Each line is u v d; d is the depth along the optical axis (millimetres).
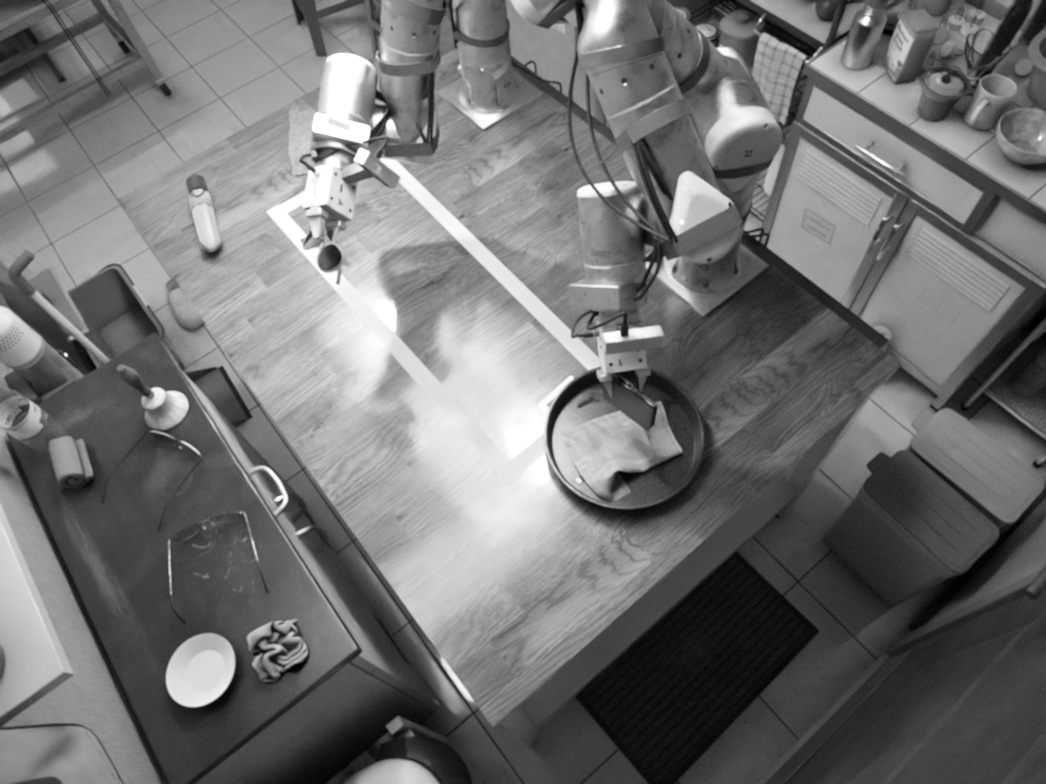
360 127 1263
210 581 1202
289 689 1110
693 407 1334
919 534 1643
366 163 1215
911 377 2291
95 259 2778
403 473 1350
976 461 1714
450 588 1239
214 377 2468
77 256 2792
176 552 1231
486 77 1729
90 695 1061
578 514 1288
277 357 1496
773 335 1441
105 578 1216
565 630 1192
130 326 2601
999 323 1827
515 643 1188
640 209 1117
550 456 1305
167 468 1310
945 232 1799
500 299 1529
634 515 1280
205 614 1175
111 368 1427
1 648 728
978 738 887
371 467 1360
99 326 2584
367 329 1515
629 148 993
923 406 2240
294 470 2281
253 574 1203
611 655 1728
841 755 1388
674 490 1258
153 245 1674
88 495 1294
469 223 1639
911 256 1932
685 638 1950
